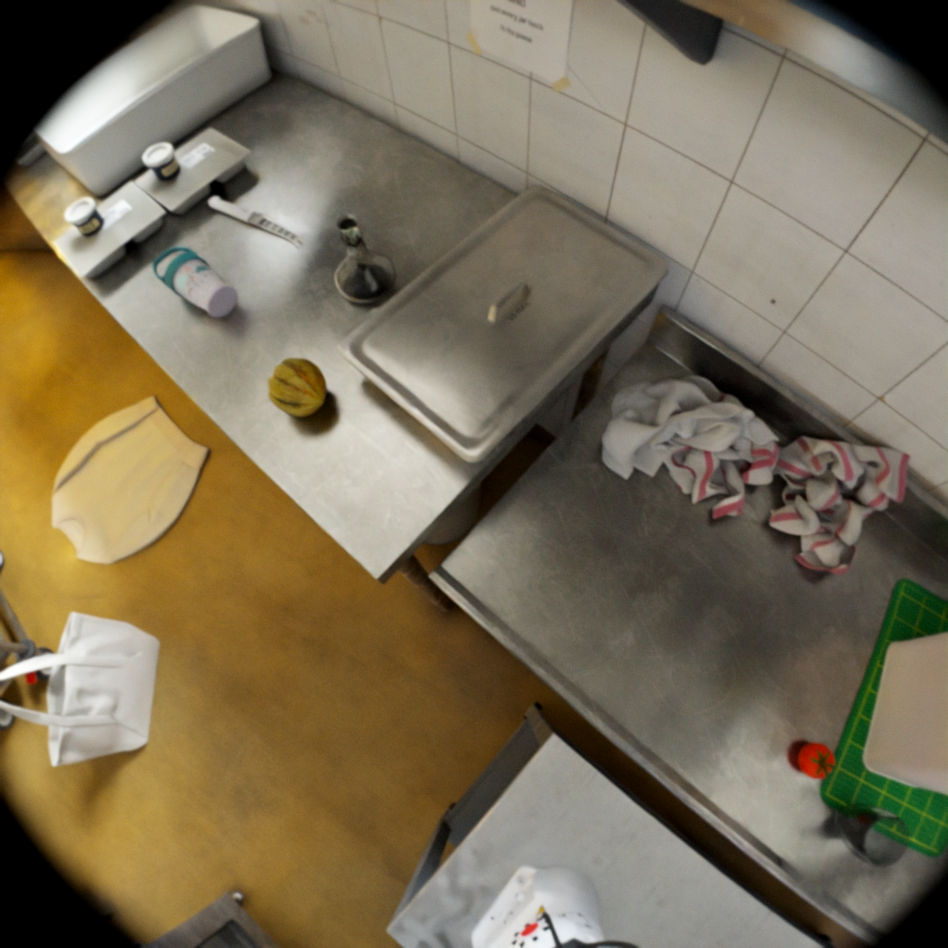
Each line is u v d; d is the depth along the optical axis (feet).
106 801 5.085
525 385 2.711
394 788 5.218
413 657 5.681
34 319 7.411
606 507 3.178
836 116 1.843
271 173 3.602
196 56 4.281
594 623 2.939
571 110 2.712
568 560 3.065
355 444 2.828
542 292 2.915
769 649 2.879
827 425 3.006
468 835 2.807
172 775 5.217
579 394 4.449
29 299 7.569
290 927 4.711
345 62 3.587
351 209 3.446
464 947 2.520
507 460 6.491
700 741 2.715
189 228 3.425
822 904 2.374
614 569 3.046
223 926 4.057
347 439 2.839
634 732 2.737
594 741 5.375
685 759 2.685
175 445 6.539
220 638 5.744
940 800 2.537
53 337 7.266
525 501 3.194
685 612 2.957
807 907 4.719
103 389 6.911
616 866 2.664
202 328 3.113
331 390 2.947
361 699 5.528
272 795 5.175
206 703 5.494
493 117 3.127
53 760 4.184
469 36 2.719
